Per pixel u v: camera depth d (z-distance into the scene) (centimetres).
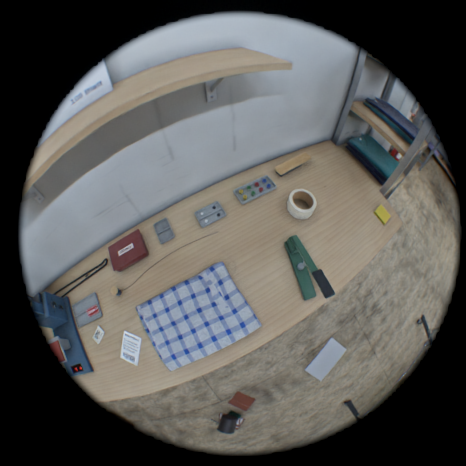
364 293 144.4
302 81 54.8
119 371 48.6
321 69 51.3
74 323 53.5
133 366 50.4
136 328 56.8
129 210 66.2
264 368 123.0
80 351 47.7
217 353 54.5
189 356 53.3
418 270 149.1
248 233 71.7
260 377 119.8
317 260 67.2
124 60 24.3
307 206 76.5
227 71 25.4
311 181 82.0
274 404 108.3
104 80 22.3
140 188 61.6
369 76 60.3
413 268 150.6
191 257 68.0
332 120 83.5
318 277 51.1
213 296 61.6
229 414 103.4
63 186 39.4
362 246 69.1
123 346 53.3
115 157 46.0
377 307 138.0
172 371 51.0
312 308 60.3
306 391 111.9
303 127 79.1
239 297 60.5
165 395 109.7
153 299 60.8
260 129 68.8
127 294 61.8
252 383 117.6
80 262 66.1
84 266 65.4
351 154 102.7
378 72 58.2
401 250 159.9
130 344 53.9
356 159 101.0
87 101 23.5
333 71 53.5
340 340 129.0
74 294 59.9
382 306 137.8
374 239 70.3
